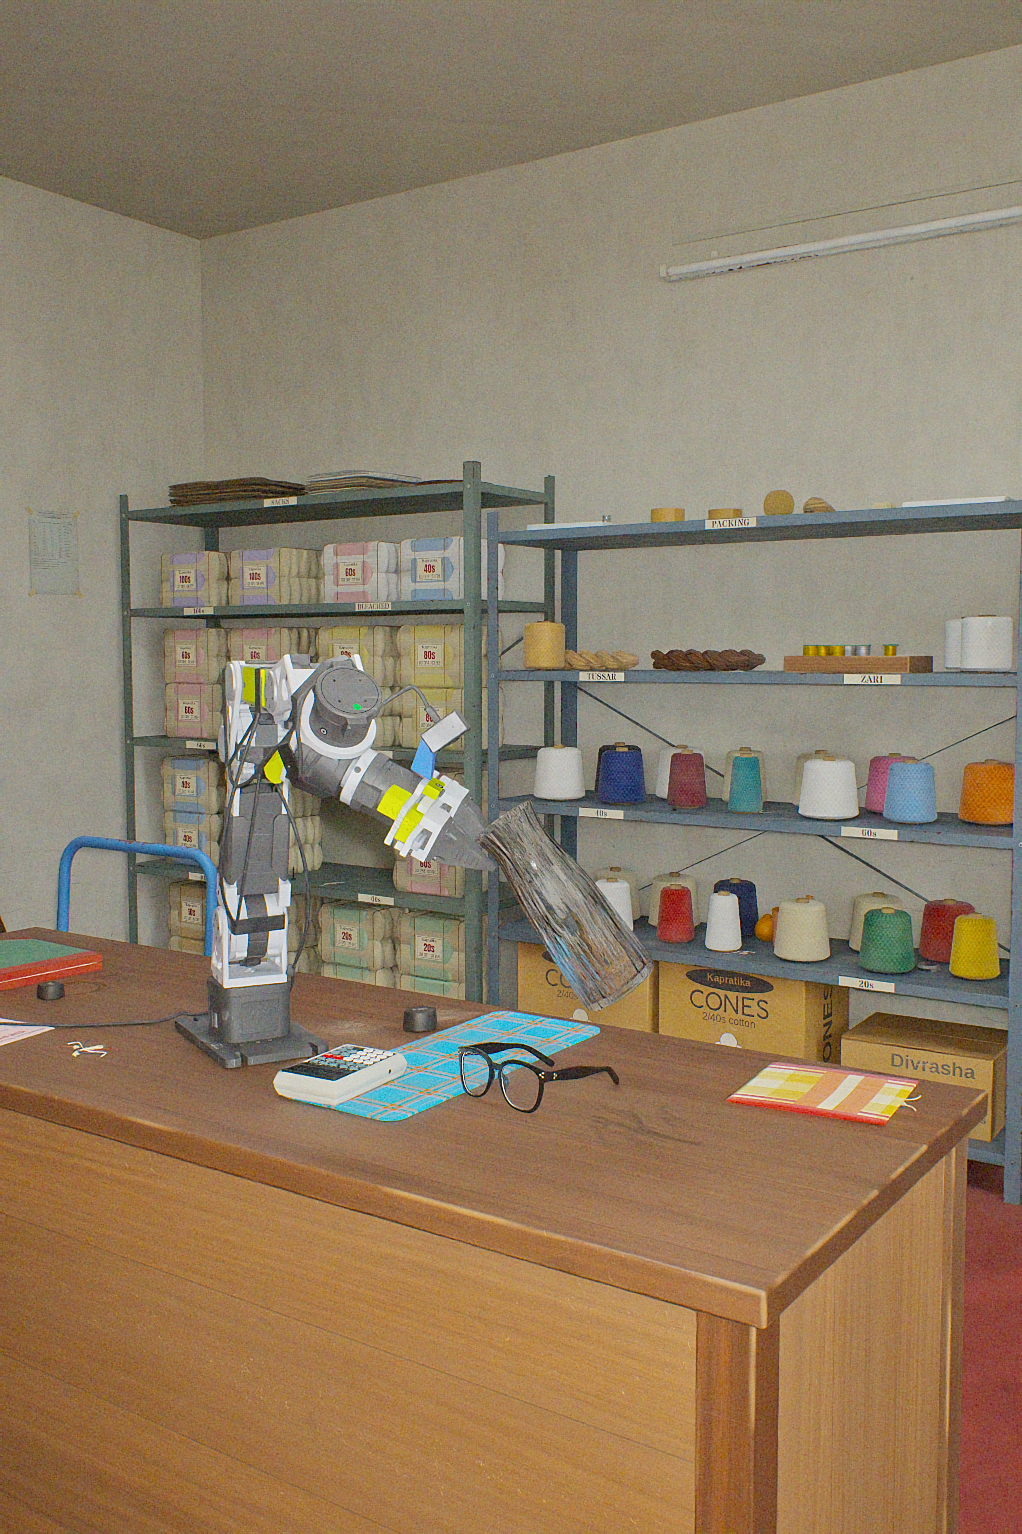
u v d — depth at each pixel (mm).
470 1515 1245
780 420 4198
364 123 4300
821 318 4106
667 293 4382
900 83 3933
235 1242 1393
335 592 4727
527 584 4747
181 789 5207
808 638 4192
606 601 4577
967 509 3443
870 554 4068
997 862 3919
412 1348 1270
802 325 4140
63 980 2026
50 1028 1762
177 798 5219
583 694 4650
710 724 4394
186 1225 1433
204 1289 1423
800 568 4192
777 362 4191
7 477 4837
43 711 5000
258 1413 1390
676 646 4443
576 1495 1178
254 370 5394
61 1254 1553
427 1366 1262
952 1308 1489
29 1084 1537
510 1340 1207
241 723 1583
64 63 3860
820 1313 1197
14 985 1980
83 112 4210
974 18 3593
